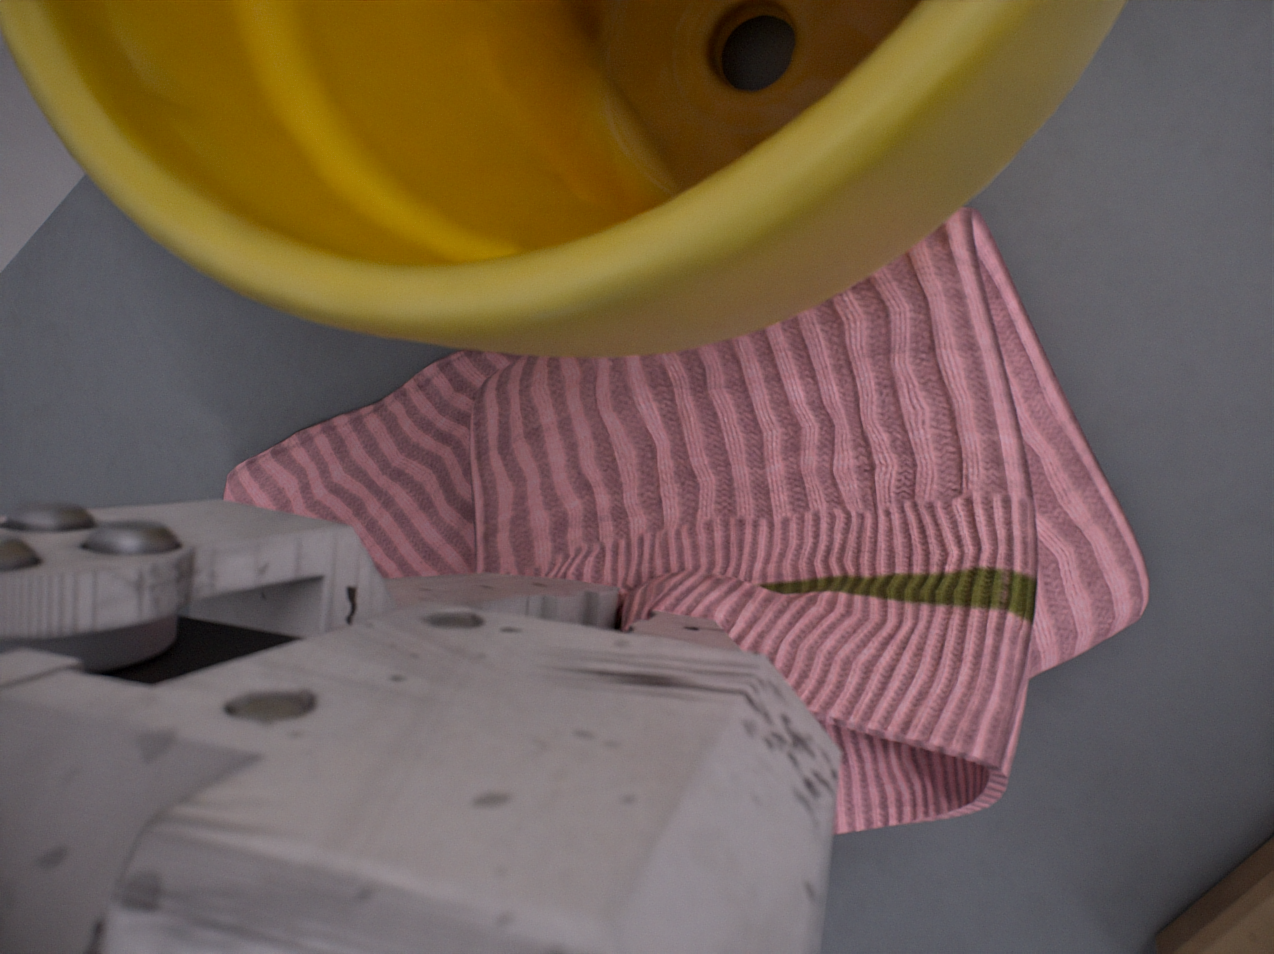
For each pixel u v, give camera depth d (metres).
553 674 0.058
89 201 0.212
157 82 0.088
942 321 0.121
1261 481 0.131
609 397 0.140
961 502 0.123
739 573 0.130
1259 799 0.133
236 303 0.198
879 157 0.056
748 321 0.081
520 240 0.100
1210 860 0.136
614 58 0.154
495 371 0.171
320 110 0.104
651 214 0.061
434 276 0.067
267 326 0.195
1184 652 0.136
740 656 0.066
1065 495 0.132
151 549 0.066
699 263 0.060
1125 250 0.136
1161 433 0.135
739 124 0.146
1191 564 0.135
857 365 0.126
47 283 0.218
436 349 0.180
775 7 0.144
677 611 0.118
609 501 0.139
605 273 0.061
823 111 0.056
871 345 0.124
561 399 0.143
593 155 0.143
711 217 0.058
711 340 0.087
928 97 0.054
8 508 0.228
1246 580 0.132
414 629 0.065
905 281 0.122
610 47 0.154
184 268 0.203
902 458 0.128
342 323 0.070
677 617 0.116
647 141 0.151
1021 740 0.145
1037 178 0.139
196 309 0.202
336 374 0.189
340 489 0.180
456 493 0.172
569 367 0.144
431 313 0.066
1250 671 0.133
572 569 0.136
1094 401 0.138
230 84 0.098
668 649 0.066
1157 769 0.138
